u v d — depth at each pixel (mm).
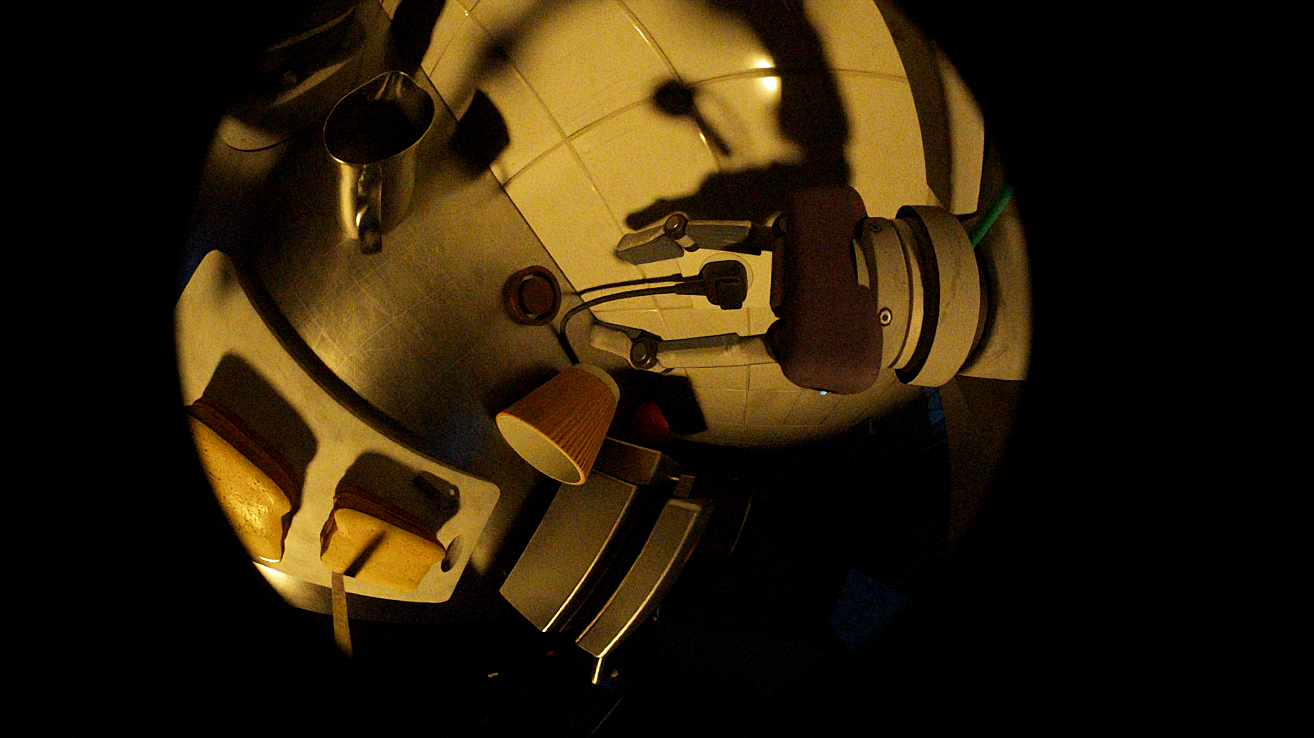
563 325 269
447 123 144
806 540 681
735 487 452
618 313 306
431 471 128
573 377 228
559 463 214
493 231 211
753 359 55
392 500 83
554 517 197
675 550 125
